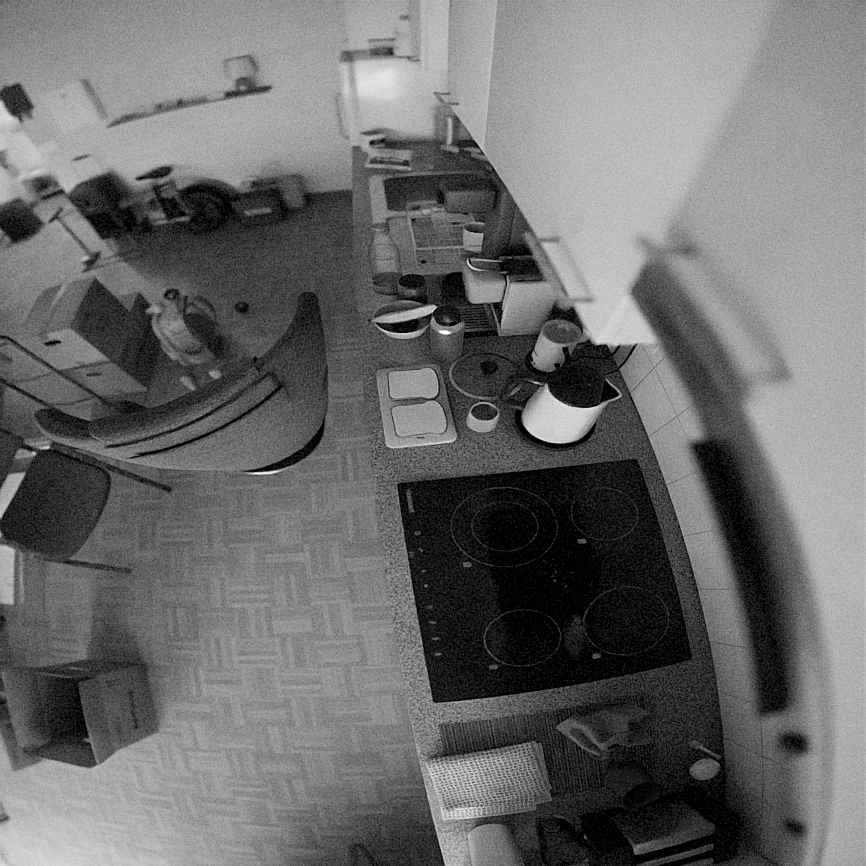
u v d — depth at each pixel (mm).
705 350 268
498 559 859
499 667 754
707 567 785
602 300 403
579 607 810
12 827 832
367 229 1360
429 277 1237
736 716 627
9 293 2556
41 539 1241
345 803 1190
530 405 912
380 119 1599
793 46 93
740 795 524
